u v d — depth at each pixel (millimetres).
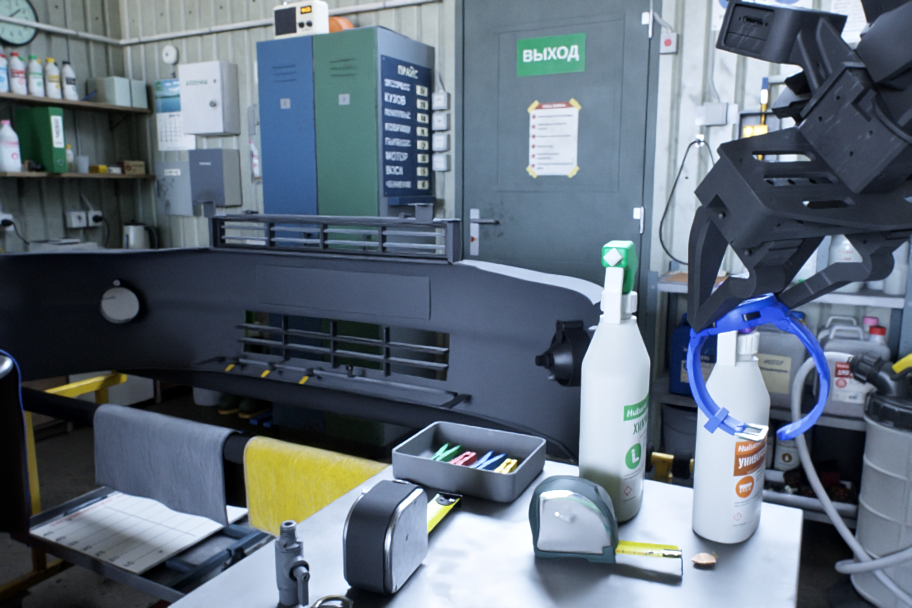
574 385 1248
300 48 2890
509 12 2945
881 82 292
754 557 628
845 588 2015
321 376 1662
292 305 1721
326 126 2886
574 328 1254
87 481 2819
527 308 1392
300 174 2987
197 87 3659
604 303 668
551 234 3003
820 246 2171
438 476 760
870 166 309
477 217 3150
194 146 3889
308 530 677
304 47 2879
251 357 1797
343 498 747
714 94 2591
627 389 667
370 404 1585
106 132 4014
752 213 295
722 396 642
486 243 3154
